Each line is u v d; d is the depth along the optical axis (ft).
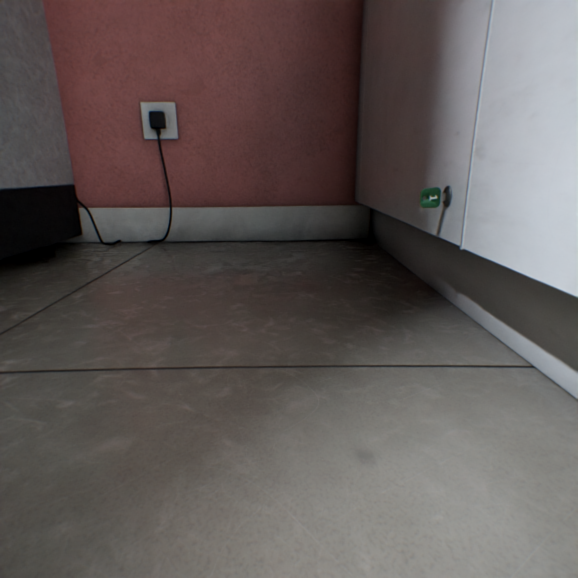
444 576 0.670
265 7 3.268
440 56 1.683
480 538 0.734
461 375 1.274
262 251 3.219
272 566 0.683
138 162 3.561
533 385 1.221
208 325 1.700
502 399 1.148
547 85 1.024
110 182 3.605
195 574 0.674
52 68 3.090
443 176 1.635
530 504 0.807
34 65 2.878
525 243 1.100
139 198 3.637
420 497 0.816
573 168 0.931
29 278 2.497
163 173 3.582
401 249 2.725
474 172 1.379
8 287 2.312
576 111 0.927
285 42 3.325
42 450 0.972
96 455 0.947
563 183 0.961
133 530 0.754
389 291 2.129
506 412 1.089
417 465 0.899
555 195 0.986
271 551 0.707
